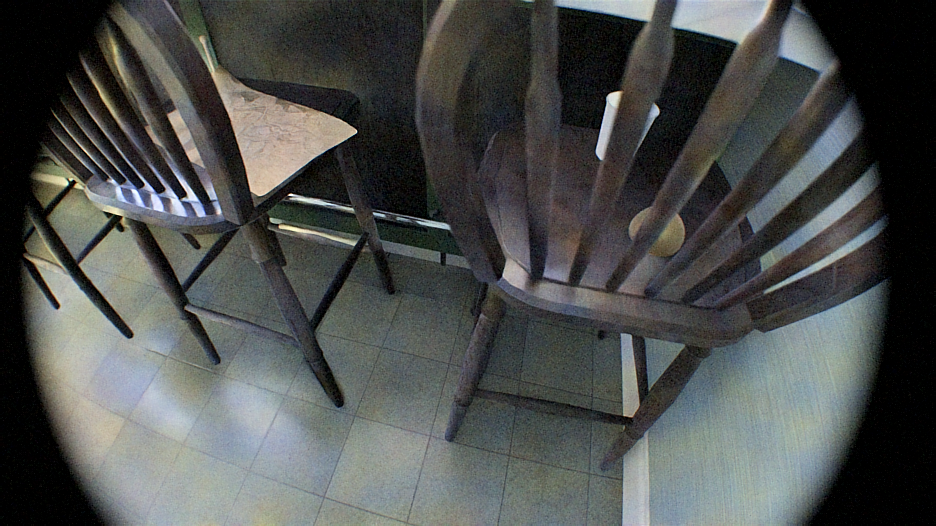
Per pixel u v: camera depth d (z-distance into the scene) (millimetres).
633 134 250
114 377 967
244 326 796
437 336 1107
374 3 688
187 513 775
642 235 341
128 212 507
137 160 458
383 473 869
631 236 484
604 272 449
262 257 587
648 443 822
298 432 918
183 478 824
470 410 974
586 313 419
